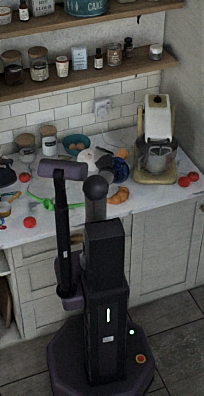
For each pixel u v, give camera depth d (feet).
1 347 9.557
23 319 9.300
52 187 8.921
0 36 7.534
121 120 10.042
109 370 8.347
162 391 9.279
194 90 8.714
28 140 9.213
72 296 7.391
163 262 9.759
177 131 9.653
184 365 9.645
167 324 10.316
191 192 8.743
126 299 7.374
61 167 6.189
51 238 8.418
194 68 8.549
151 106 8.732
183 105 9.200
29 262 8.525
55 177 6.179
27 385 9.423
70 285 7.341
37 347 10.001
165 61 8.827
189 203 9.055
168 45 9.216
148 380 8.776
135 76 9.572
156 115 8.603
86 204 6.991
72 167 6.173
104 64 8.798
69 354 8.932
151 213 8.836
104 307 7.369
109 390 8.430
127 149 9.676
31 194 8.687
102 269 6.975
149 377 8.766
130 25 8.976
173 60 8.847
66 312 9.642
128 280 9.671
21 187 8.940
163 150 9.155
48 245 8.486
